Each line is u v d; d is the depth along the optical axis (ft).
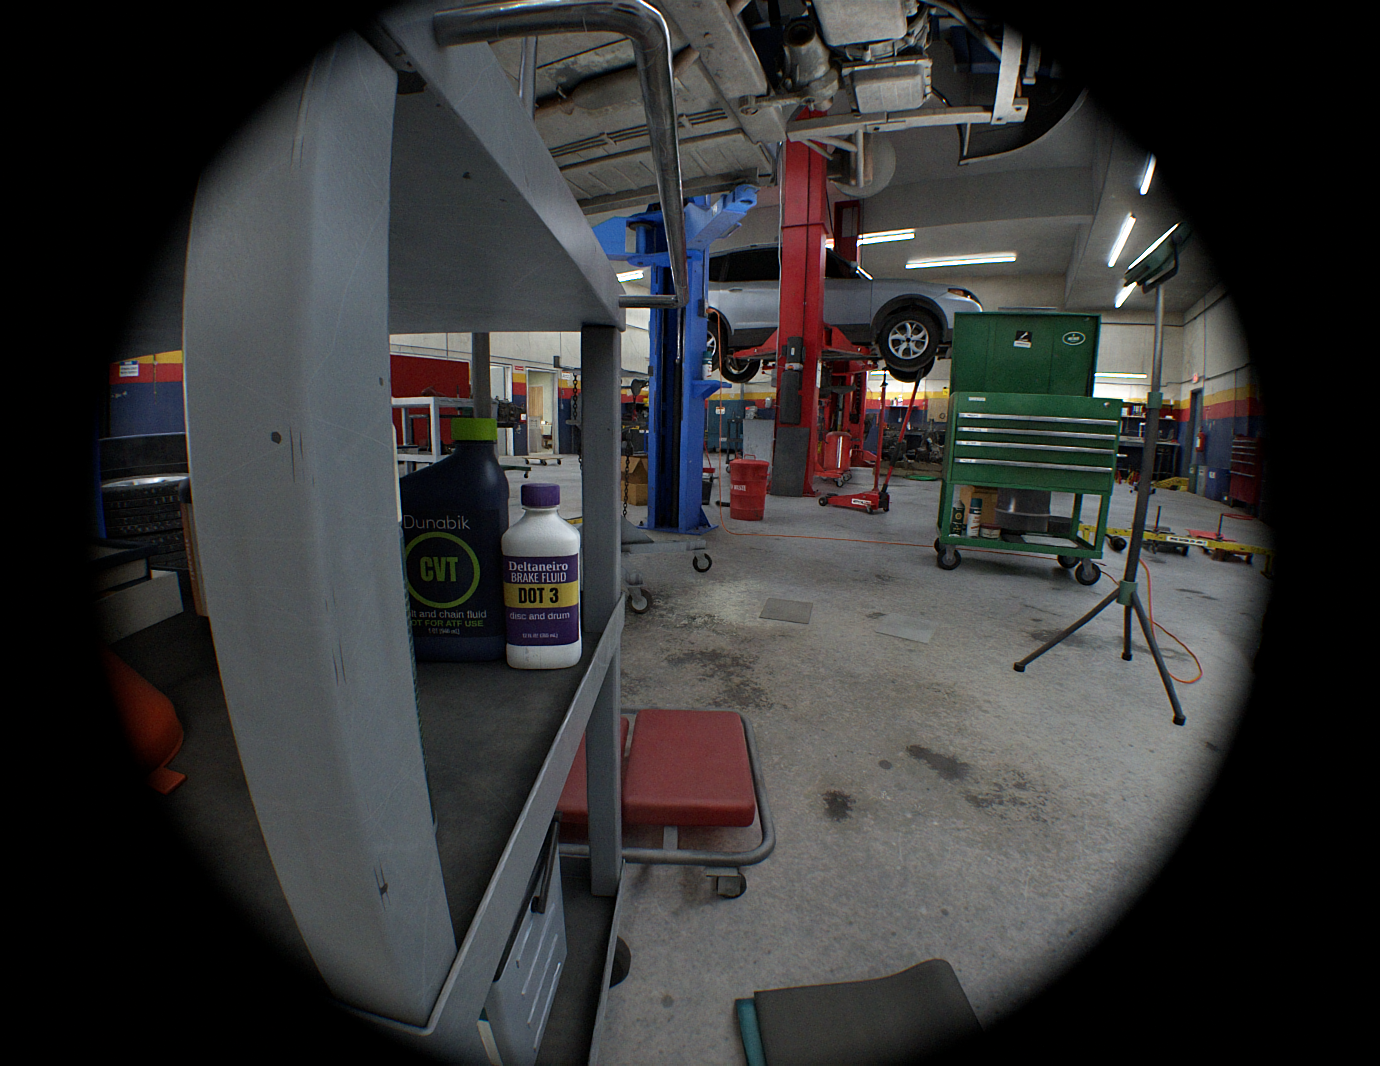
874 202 26.765
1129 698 4.432
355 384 0.381
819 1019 1.806
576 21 0.399
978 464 8.472
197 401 0.328
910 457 45.888
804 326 18.263
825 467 25.548
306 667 0.362
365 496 0.401
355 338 0.376
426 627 1.501
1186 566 9.470
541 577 1.454
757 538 11.410
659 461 12.287
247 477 0.337
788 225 17.807
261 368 0.323
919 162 23.337
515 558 1.439
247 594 0.353
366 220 0.373
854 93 5.443
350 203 0.351
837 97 18.733
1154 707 4.227
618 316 1.562
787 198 17.758
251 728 0.375
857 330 20.386
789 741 3.950
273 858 0.401
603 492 1.711
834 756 3.758
